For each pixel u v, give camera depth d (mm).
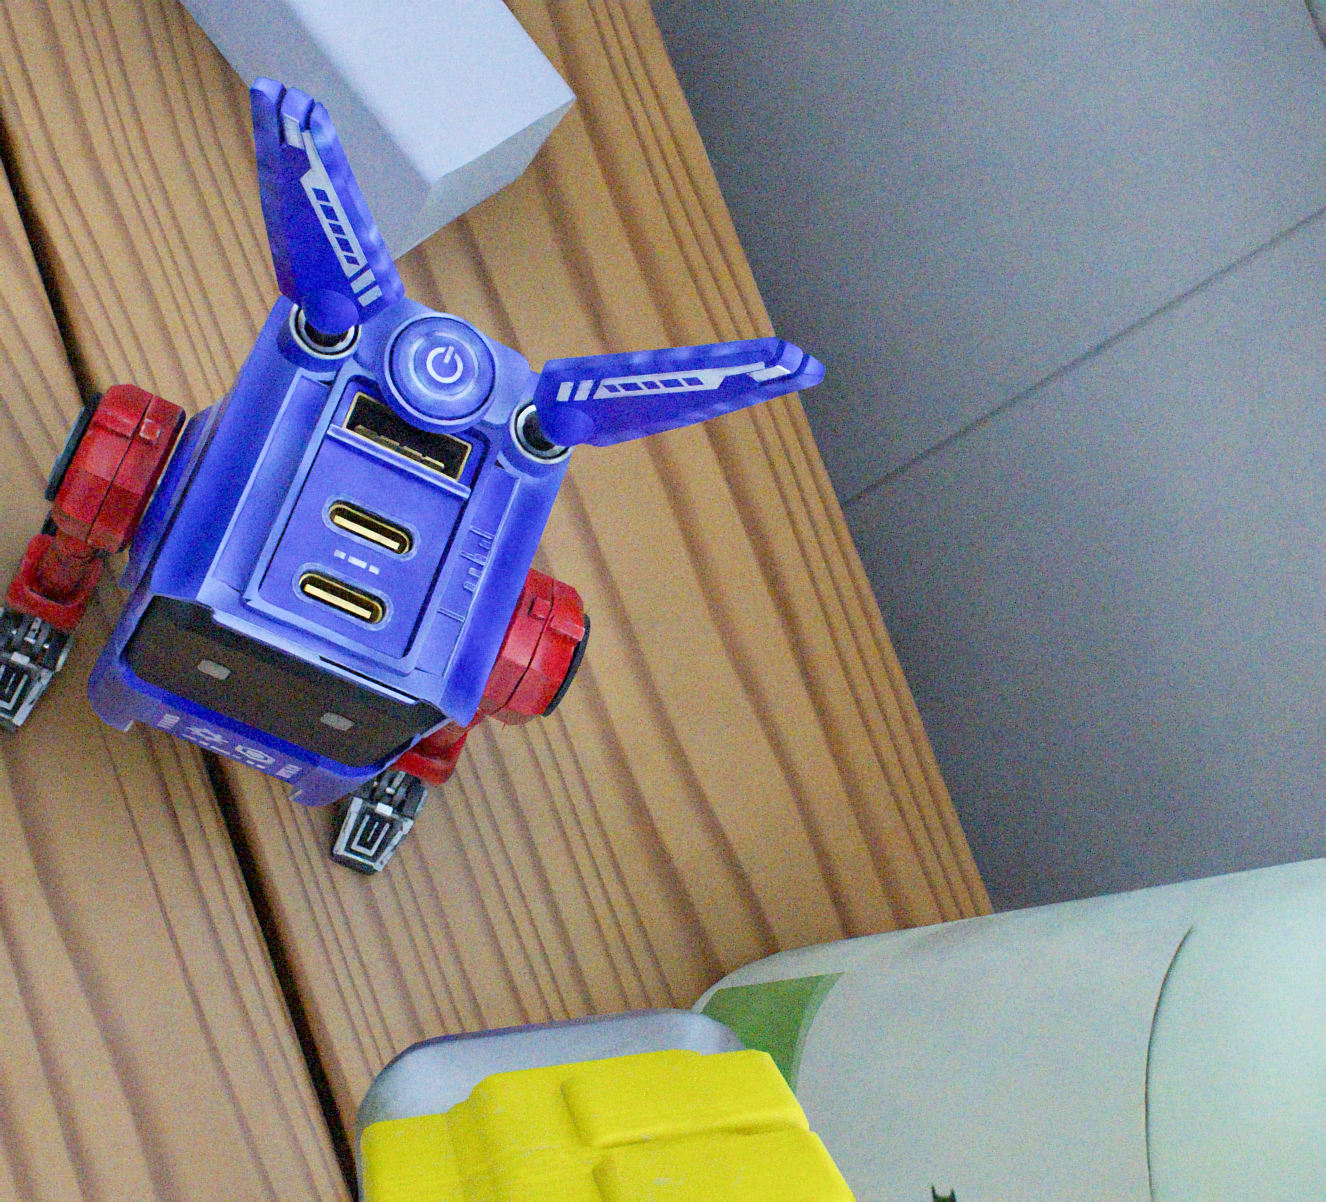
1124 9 294
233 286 271
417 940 259
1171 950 167
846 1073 212
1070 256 320
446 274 284
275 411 180
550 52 300
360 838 254
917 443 373
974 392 353
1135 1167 162
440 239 285
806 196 383
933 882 291
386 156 261
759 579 292
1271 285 283
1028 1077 179
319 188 155
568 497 283
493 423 185
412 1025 256
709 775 281
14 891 241
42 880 242
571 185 296
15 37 267
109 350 262
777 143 387
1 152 271
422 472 182
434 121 258
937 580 380
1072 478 335
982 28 323
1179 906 176
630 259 296
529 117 264
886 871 288
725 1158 85
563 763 273
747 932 277
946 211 345
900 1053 202
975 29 325
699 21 400
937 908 290
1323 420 282
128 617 195
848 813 288
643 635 282
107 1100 239
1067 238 319
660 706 280
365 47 257
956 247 346
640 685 280
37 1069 237
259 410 180
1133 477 321
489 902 264
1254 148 279
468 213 288
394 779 253
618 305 294
